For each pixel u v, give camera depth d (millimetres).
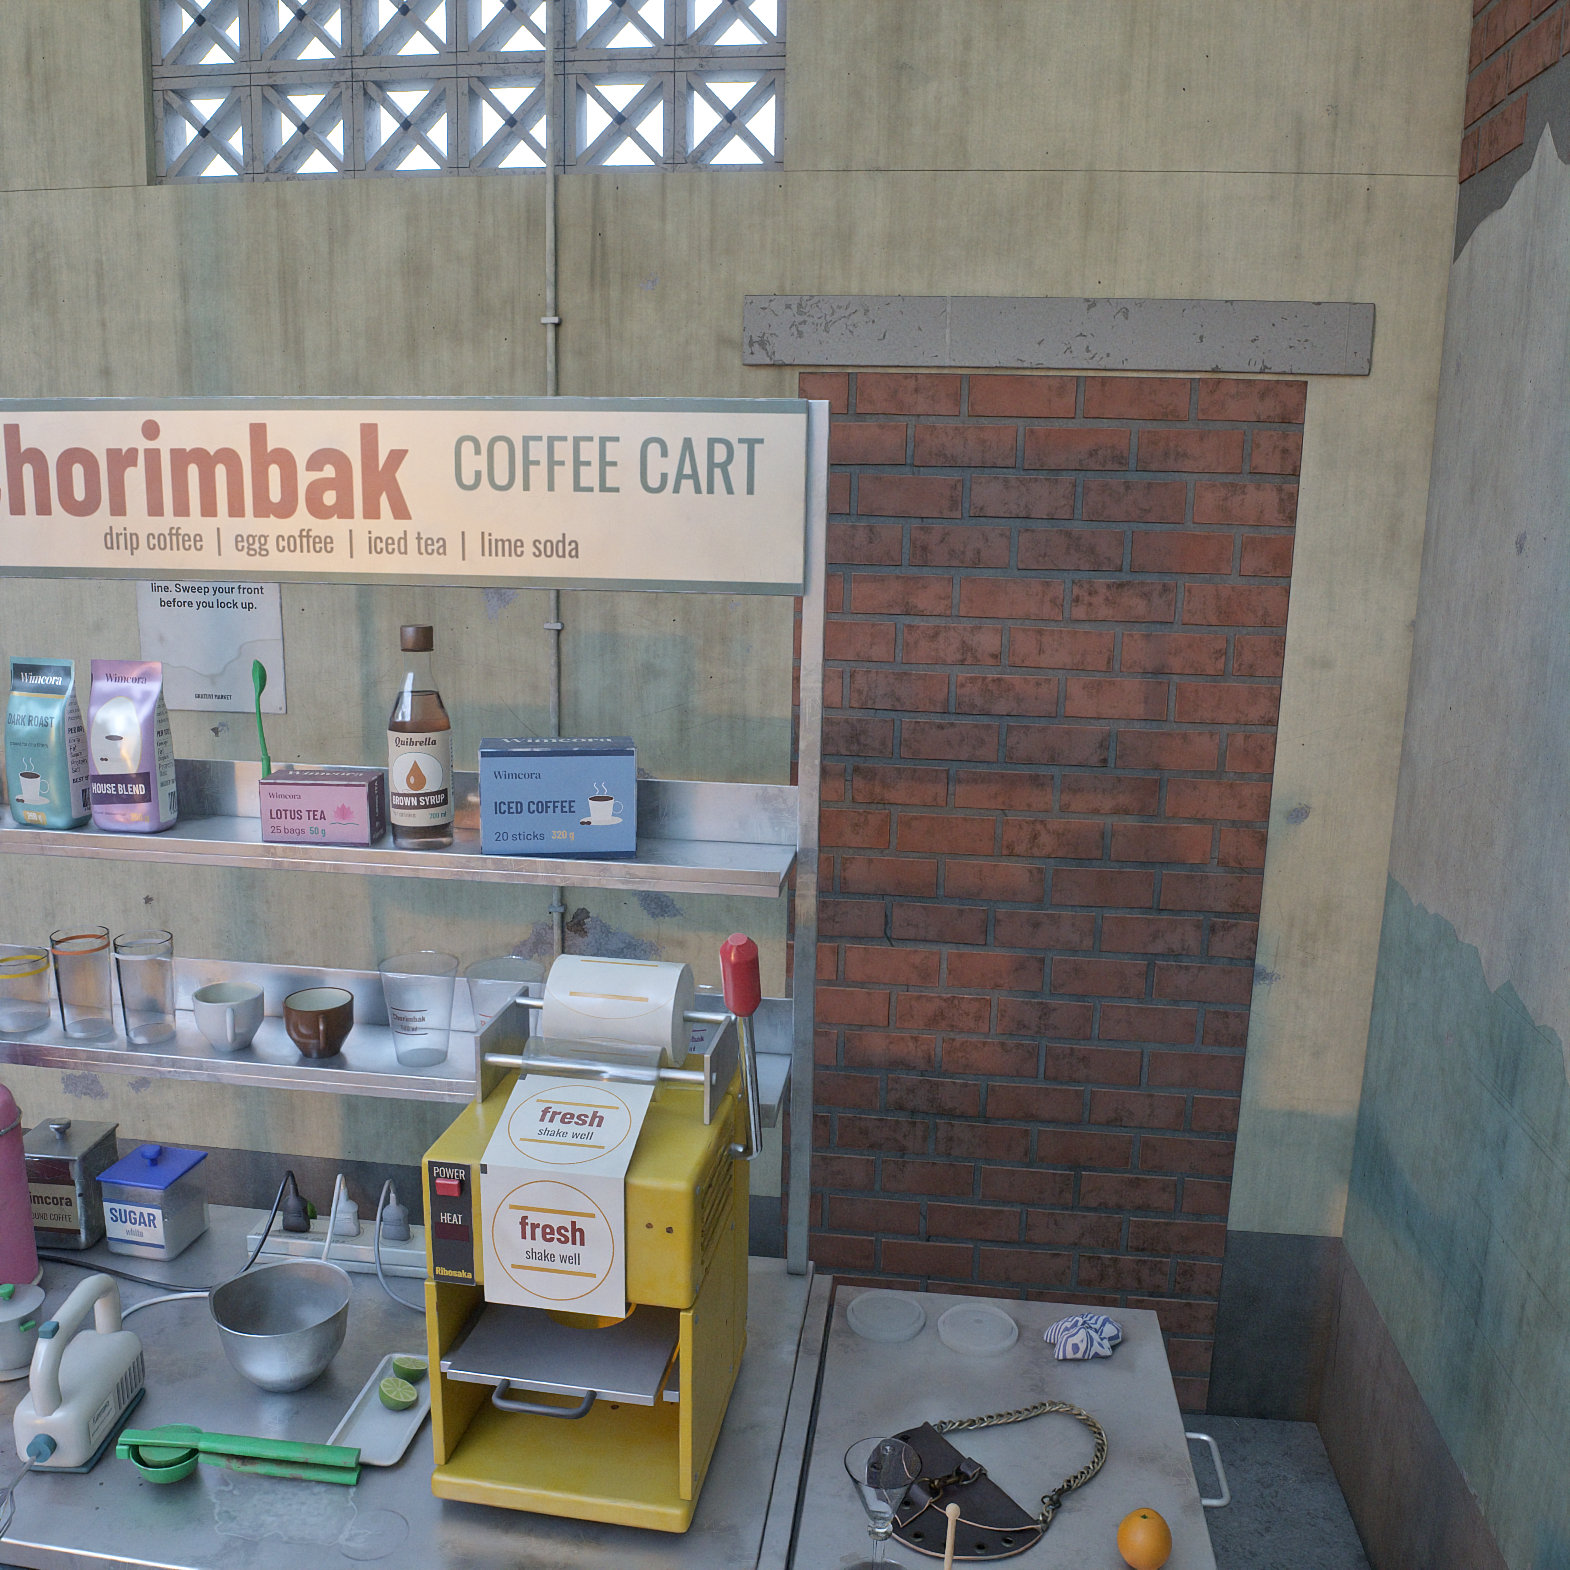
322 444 1516
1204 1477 2538
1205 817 2474
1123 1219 2654
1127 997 2561
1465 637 2121
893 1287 2742
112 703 1554
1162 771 2469
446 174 2441
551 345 2434
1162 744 2457
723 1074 1327
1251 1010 2539
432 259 2446
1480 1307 1922
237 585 2612
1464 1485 1932
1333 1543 2365
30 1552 1190
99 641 2677
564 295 2430
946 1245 2707
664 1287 1182
